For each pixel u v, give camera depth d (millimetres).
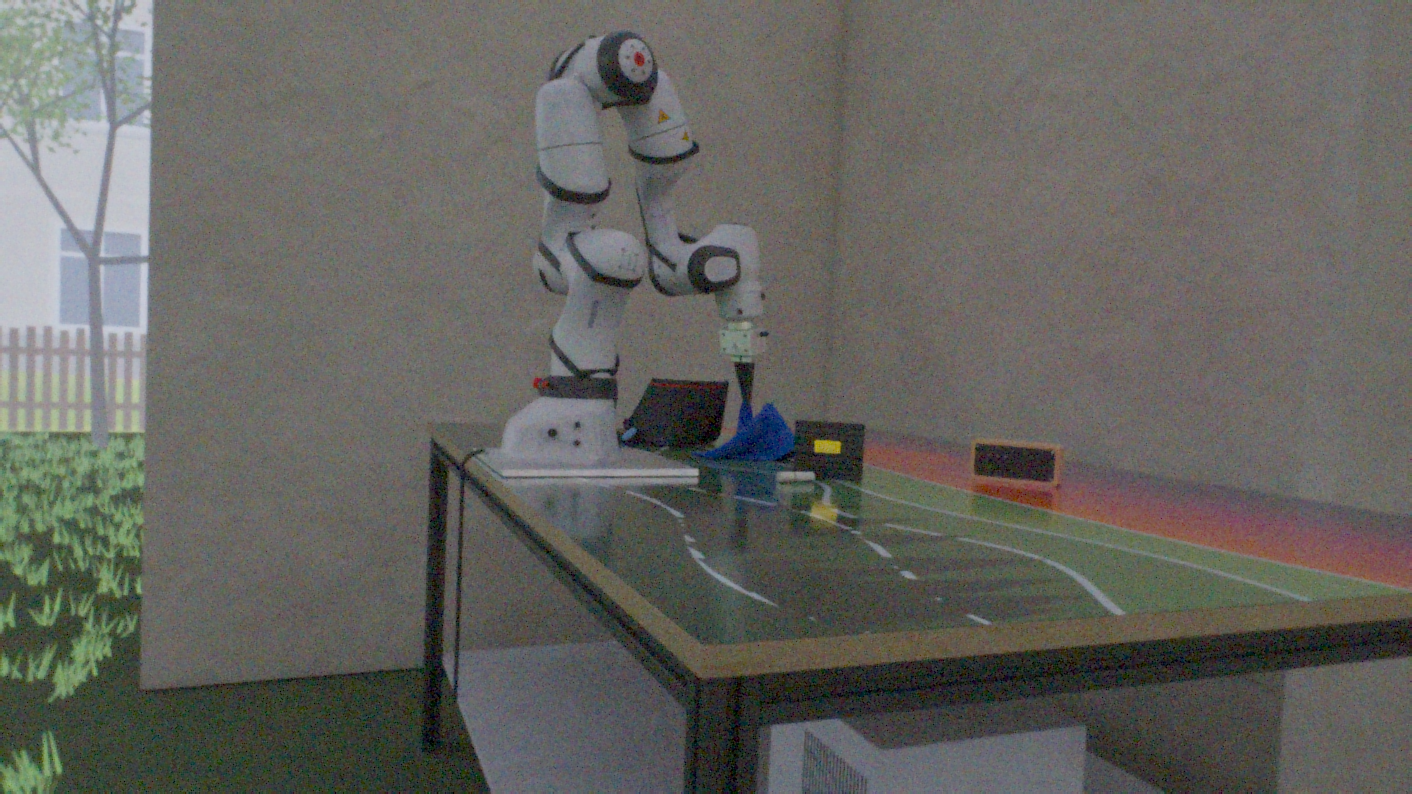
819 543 1056
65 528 4964
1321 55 1870
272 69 2793
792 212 3465
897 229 3169
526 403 3135
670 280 1835
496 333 3084
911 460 2010
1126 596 868
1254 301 1989
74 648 3114
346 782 2255
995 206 2729
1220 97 2073
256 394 2826
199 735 2483
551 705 2139
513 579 3152
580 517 1154
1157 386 2206
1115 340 2321
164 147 2699
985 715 1464
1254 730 1967
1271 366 1951
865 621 746
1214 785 2049
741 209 3388
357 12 2871
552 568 1140
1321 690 1953
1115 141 2335
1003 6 2717
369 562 2975
